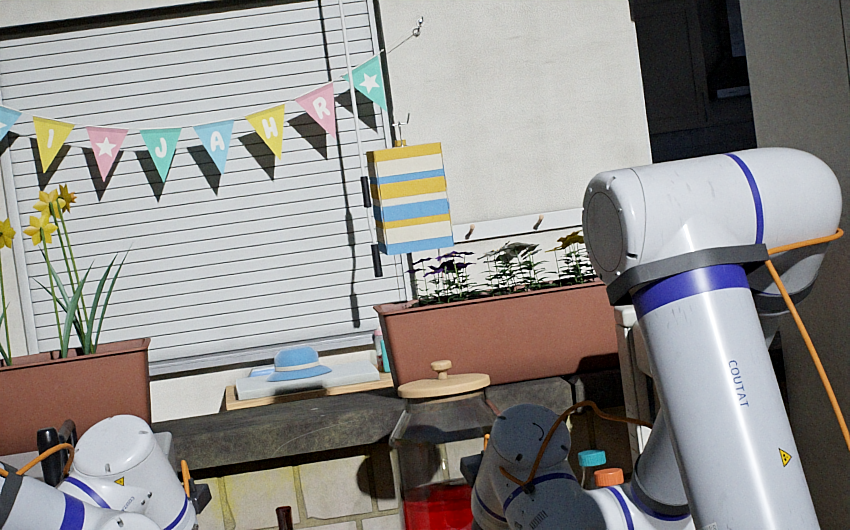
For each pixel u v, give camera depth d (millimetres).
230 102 7490
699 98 11818
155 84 7460
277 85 7504
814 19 3052
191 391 7458
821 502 3384
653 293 2070
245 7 7477
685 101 11819
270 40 7493
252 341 7543
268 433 3433
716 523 2014
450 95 7495
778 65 3278
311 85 7517
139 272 7489
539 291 3516
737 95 11687
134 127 7460
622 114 7562
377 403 3521
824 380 2072
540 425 2589
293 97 7512
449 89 7494
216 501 3470
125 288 7487
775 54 3287
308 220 7540
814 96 3106
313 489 3486
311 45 7509
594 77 7544
